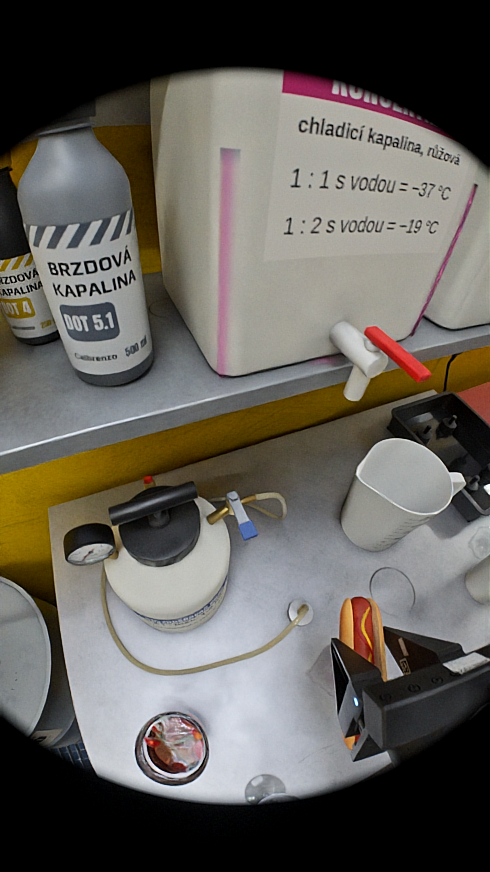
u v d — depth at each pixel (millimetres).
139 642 477
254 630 500
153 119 231
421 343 327
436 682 158
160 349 289
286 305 232
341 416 865
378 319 283
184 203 218
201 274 225
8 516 615
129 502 317
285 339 256
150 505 317
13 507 602
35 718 455
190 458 724
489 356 989
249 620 510
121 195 167
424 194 202
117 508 310
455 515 656
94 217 161
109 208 164
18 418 226
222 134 145
